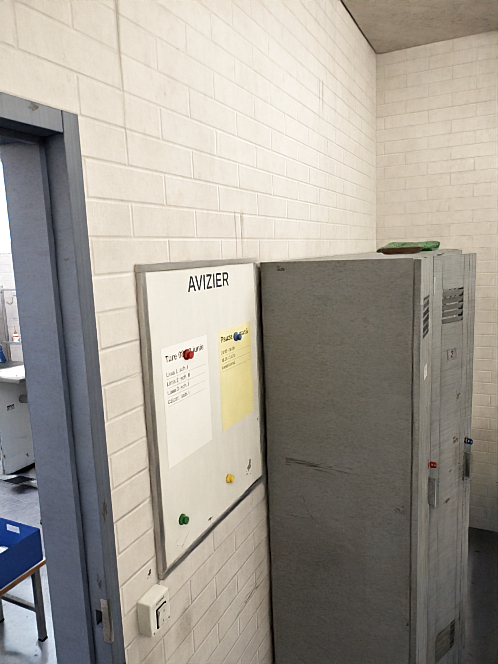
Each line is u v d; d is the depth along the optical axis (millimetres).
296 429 1676
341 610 1708
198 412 1340
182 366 1264
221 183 1435
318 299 1571
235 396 1530
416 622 1602
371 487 1592
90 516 1032
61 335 981
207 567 1436
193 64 1286
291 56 1875
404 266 1443
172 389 1228
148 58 1123
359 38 2739
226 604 1549
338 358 1573
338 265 1526
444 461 1866
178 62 1227
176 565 1261
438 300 1734
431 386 1759
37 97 859
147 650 1192
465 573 2060
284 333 1640
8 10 803
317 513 1690
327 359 1589
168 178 1205
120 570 1094
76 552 1047
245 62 1544
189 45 1267
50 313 972
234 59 1480
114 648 1076
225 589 1540
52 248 954
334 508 1660
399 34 2801
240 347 1549
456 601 2034
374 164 3164
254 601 1736
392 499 1567
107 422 1042
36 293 1000
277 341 1656
